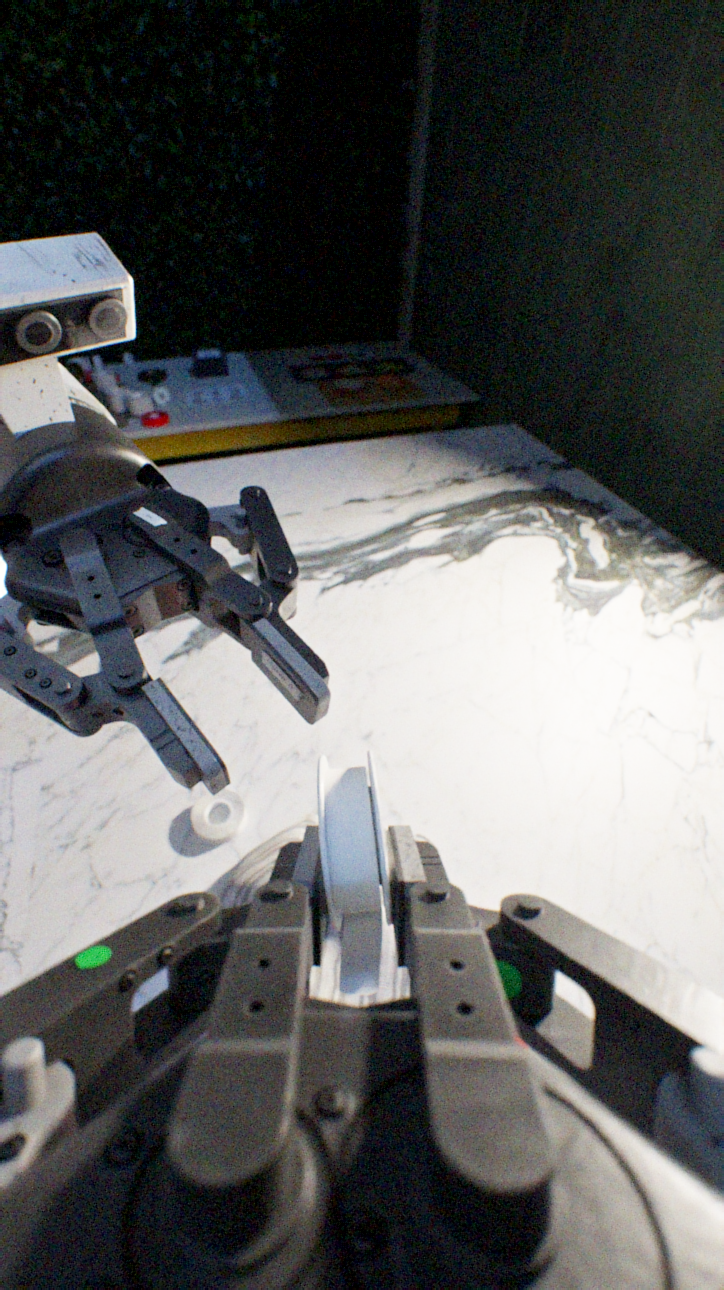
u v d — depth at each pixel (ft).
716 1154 0.176
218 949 0.308
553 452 3.269
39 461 0.551
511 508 2.734
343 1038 0.215
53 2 4.070
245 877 1.190
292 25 4.688
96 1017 0.241
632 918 1.259
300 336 6.717
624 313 3.425
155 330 6.152
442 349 5.967
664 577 2.301
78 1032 0.233
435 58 4.731
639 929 1.240
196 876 1.339
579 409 4.061
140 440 4.709
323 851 0.383
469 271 5.060
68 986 0.244
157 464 7.385
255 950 0.251
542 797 1.507
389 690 1.808
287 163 5.359
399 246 6.319
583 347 3.861
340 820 0.406
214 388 5.371
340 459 3.153
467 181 4.732
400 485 2.909
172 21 4.285
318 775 0.425
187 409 4.925
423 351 6.424
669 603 2.166
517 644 1.978
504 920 0.308
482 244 4.751
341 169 5.529
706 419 3.038
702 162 2.683
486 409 5.362
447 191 5.086
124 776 1.554
